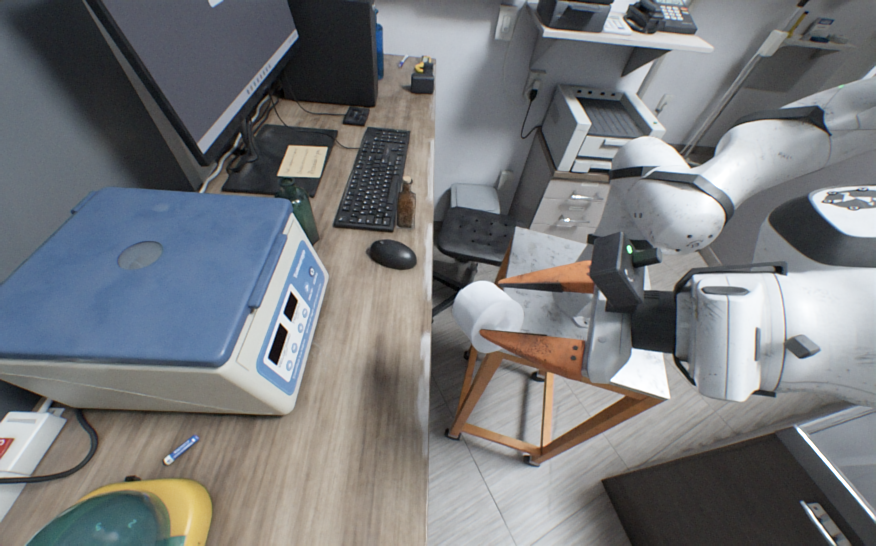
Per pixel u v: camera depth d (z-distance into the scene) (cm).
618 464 144.8
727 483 87.6
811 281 22.2
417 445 49.0
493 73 150.9
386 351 57.9
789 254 25.1
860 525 62.5
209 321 36.2
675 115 296.1
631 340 27.8
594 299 31.9
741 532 85.9
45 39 49.0
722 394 19.6
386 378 54.9
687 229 49.5
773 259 27.1
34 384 39.2
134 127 65.0
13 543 39.0
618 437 151.9
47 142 50.1
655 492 111.9
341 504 43.9
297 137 95.3
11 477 37.8
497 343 33.4
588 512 133.0
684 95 282.7
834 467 65.7
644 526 119.2
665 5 122.9
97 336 34.2
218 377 36.6
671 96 279.5
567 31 109.9
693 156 320.3
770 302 21.8
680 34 119.0
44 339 33.6
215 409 46.1
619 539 128.3
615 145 135.2
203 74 56.5
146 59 45.8
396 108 113.8
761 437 78.1
